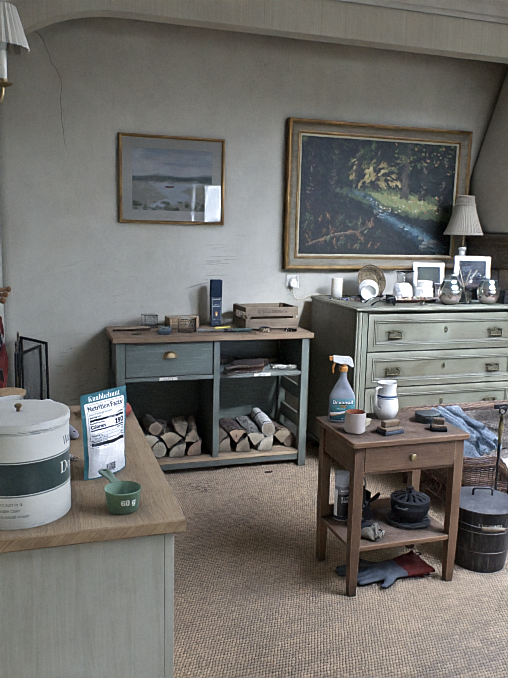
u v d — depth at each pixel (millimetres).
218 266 4057
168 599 1375
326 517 2775
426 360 3798
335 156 4154
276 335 3754
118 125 3750
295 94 4032
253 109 3969
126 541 1327
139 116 3777
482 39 3770
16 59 3539
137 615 1359
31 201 3674
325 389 4053
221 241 4038
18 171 3630
